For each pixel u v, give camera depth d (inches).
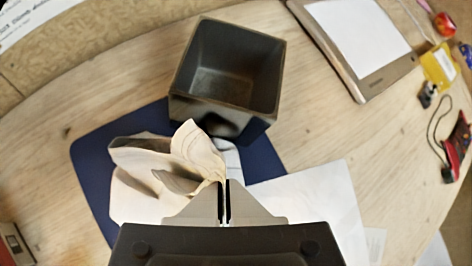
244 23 14.99
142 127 11.64
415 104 17.81
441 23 22.74
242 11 15.26
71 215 9.62
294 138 13.71
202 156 5.44
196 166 7.45
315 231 2.90
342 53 15.32
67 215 9.55
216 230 2.89
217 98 12.55
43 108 10.37
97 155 10.68
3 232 6.59
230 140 12.03
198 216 3.89
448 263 18.56
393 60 17.13
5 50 6.32
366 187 14.21
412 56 18.31
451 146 17.46
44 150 9.92
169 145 9.62
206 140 5.44
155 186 10.45
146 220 9.77
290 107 14.16
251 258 2.04
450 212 39.89
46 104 10.48
